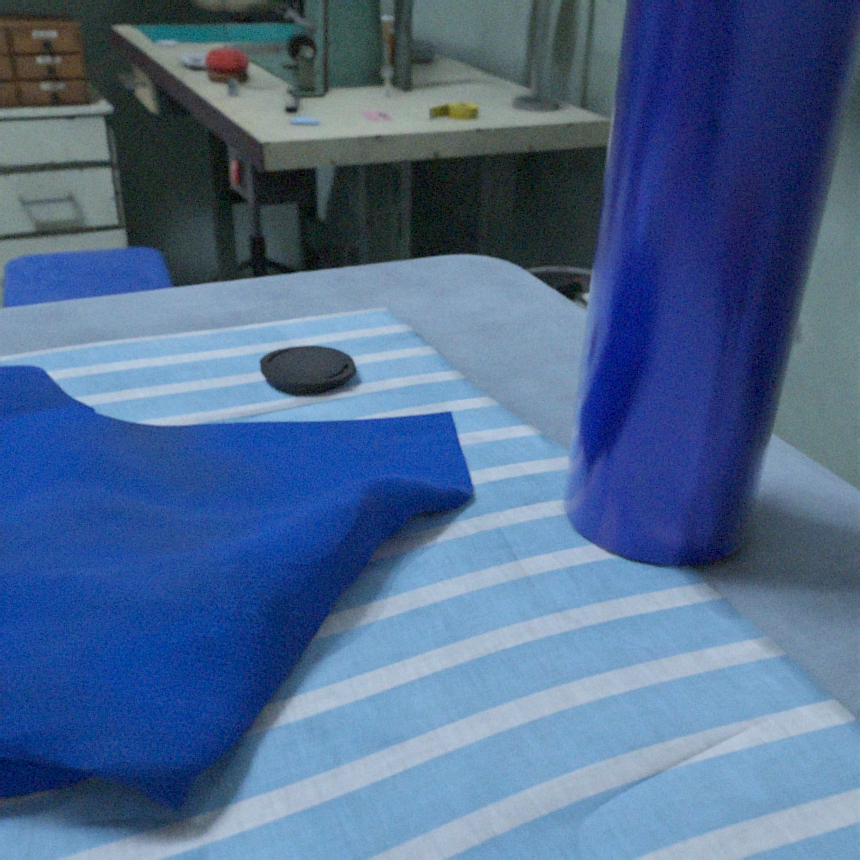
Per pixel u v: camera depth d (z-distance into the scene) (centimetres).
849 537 37.1
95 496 34.3
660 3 27.4
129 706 25.1
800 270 30.6
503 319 53.8
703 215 28.9
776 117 27.5
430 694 28.9
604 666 30.2
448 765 26.6
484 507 37.5
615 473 33.8
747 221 28.8
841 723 28.6
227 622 27.8
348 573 31.7
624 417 32.8
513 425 43.1
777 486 40.1
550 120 147.5
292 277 57.7
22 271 172.2
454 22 193.8
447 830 24.8
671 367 31.2
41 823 24.4
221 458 39.5
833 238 120.4
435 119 144.4
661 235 29.6
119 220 229.9
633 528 34.3
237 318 52.2
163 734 24.7
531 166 178.8
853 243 117.8
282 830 24.6
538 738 27.6
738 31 26.5
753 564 35.4
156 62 174.1
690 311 30.3
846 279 119.8
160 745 24.4
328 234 226.0
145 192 268.8
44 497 34.5
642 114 28.8
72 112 213.2
